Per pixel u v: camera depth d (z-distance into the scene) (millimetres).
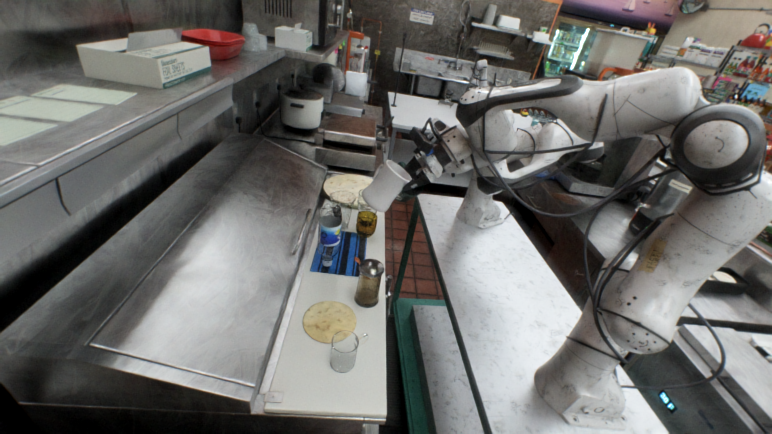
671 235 587
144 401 687
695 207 559
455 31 5313
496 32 5344
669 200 1607
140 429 745
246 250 1012
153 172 1101
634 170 2017
